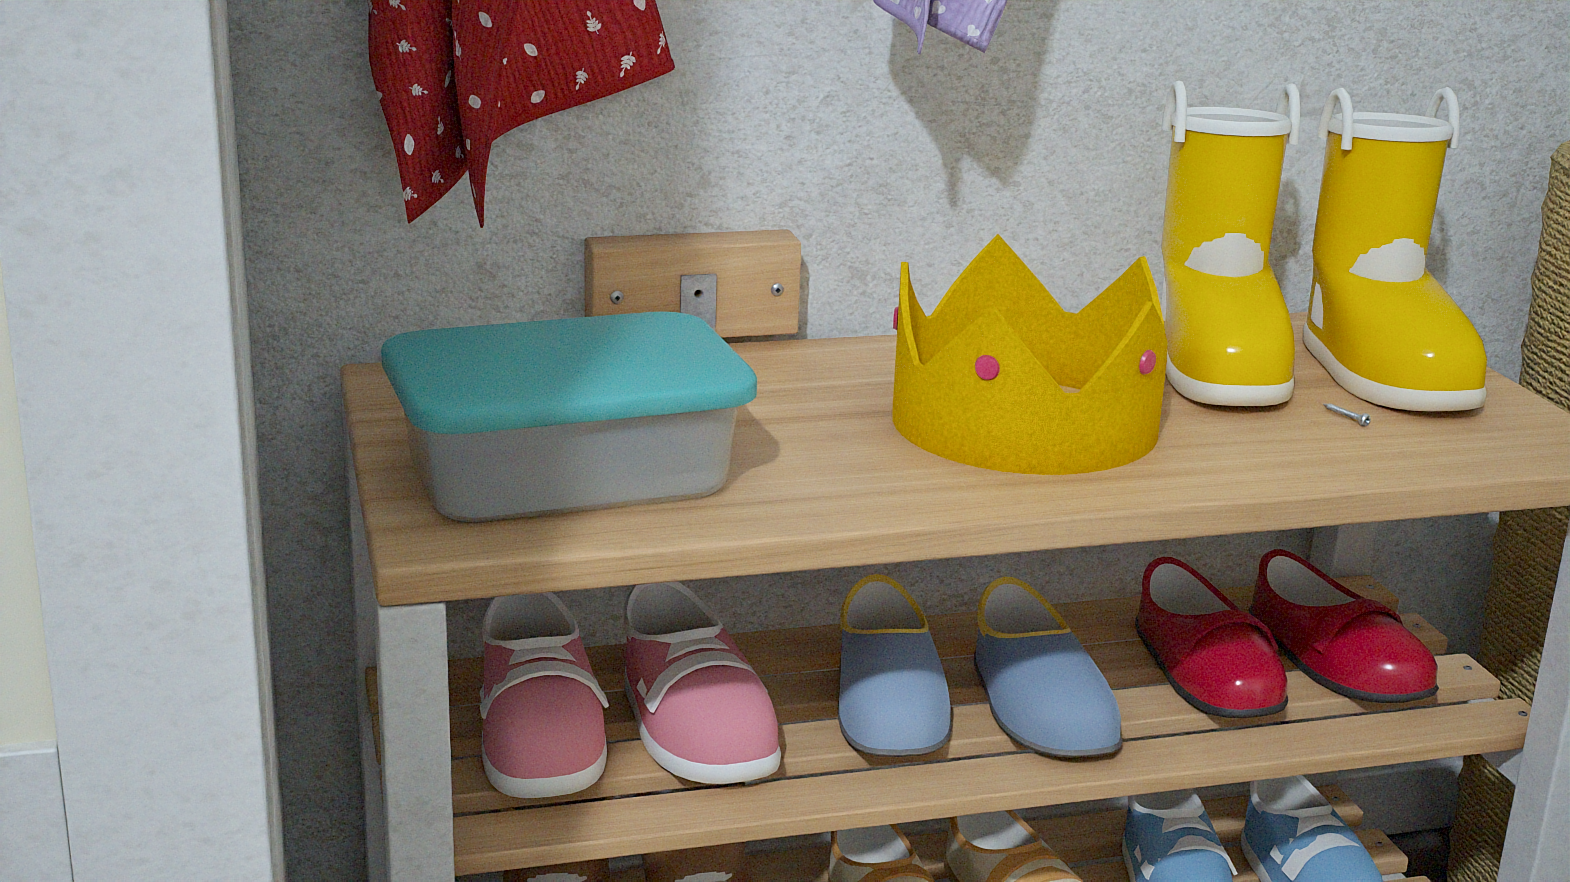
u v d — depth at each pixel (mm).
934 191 1251
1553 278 1274
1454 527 1458
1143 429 1067
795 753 1130
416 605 926
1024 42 1229
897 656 1142
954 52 1220
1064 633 1174
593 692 1101
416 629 928
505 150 1170
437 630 931
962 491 1022
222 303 560
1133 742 1155
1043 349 1172
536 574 934
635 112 1182
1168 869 1254
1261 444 1098
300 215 1152
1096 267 1301
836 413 1121
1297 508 1033
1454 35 1306
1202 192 1173
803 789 1095
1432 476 1063
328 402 1199
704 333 1039
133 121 536
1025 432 1038
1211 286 1169
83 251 545
